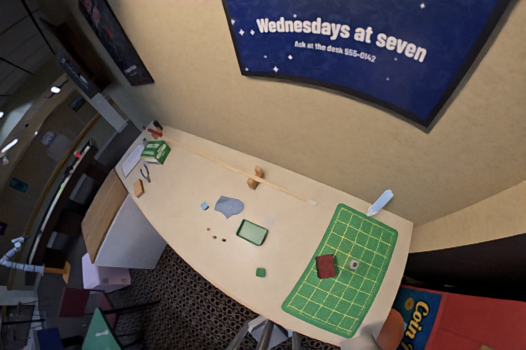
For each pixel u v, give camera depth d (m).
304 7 0.134
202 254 0.506
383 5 0.083
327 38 0.165
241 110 0.454
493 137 0.089
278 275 0.448
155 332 0.871
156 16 0.203
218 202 0.575
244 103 0.419
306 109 0.337
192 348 0.815
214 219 0.571
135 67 0.432
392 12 0.084
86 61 0.461
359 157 0.371
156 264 1.293
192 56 0.316
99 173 1.923
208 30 0.230
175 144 0.826
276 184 0.612
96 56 0.467
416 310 0.452
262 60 0.256
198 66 0.347
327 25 0.146
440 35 0.067
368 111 0.250
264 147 0.583
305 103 0.323
